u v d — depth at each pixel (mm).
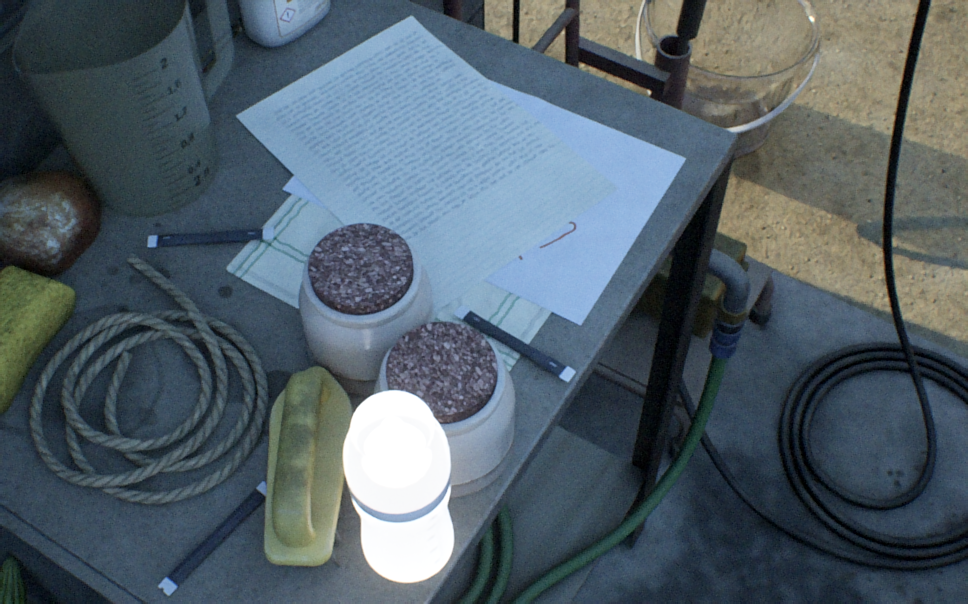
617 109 1139
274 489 829
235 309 1015
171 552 888
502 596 1551
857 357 1969
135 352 992
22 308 959
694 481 1862
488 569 1568
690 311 1308
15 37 1015
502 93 1152
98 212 1054
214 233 1054
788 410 1915
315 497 873
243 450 927
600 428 1920
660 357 1454
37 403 954
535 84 1160
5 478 926
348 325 898
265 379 966
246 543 892
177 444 941
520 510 1634
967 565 1764
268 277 1032
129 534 897
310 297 903
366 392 956
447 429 837
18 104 1054
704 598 1751
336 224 1064
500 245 1045
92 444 942
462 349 861
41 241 1008
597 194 1076
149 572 879
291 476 830
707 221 1171
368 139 1120
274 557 847
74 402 954
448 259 1037
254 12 1155
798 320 2031
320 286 895
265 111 1145
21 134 1075
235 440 935
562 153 1105
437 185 1085
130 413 958
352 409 919
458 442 850
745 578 1767
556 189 1080
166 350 992
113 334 995
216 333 1001
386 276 898
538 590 1549
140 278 1036
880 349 1983
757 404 1938
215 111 1149
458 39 1199
